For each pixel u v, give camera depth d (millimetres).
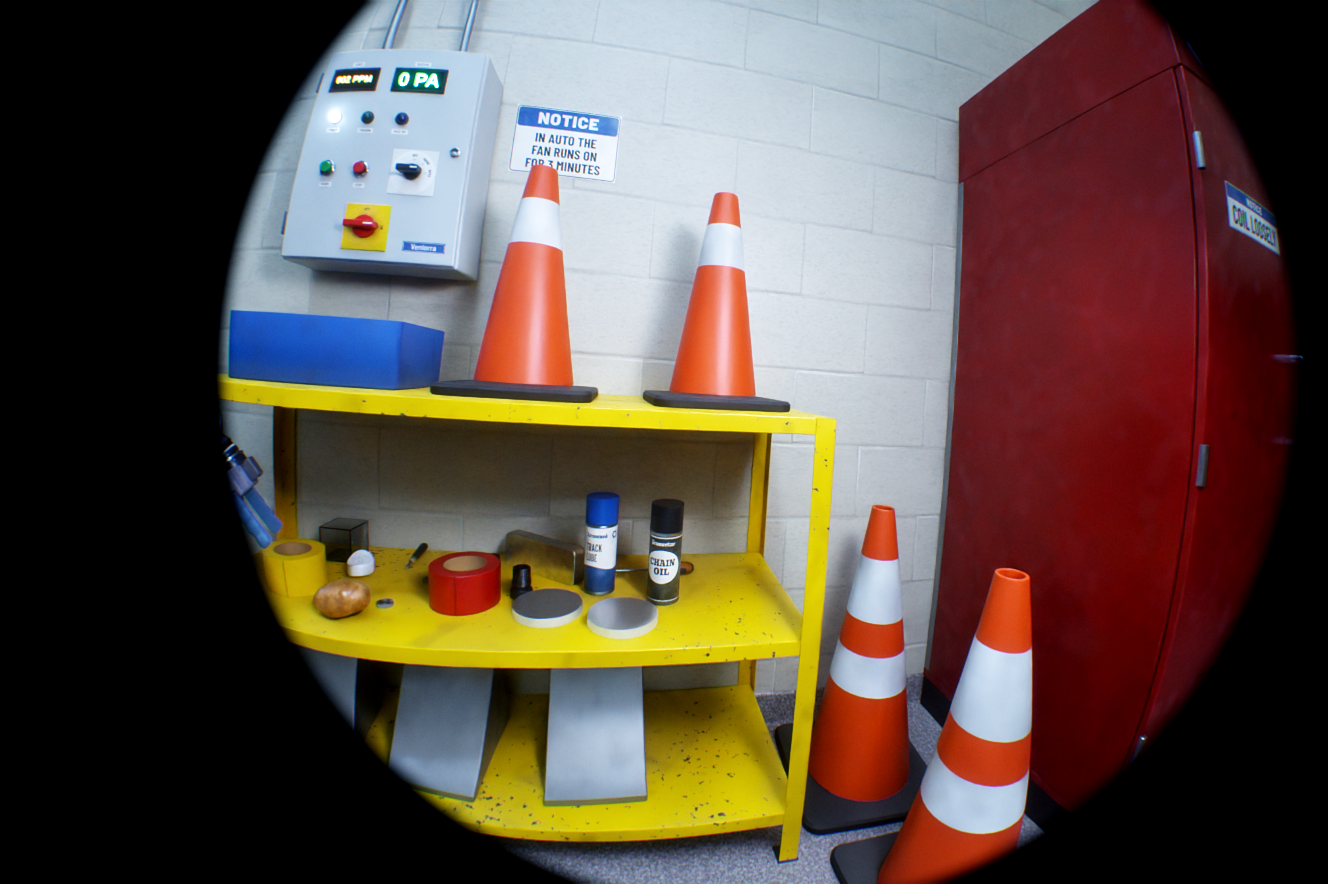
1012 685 652
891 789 969
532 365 819
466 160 933
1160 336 777
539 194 861
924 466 1372
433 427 1053
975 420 1264
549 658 708
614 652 734
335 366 717
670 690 1180
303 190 843
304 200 845
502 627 760
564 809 760
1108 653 805
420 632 701
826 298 1295
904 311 1353
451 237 928
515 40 1085
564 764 832
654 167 1177
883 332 1337
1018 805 627
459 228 942
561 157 1119
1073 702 858
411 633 693
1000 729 642
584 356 1139
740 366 932
